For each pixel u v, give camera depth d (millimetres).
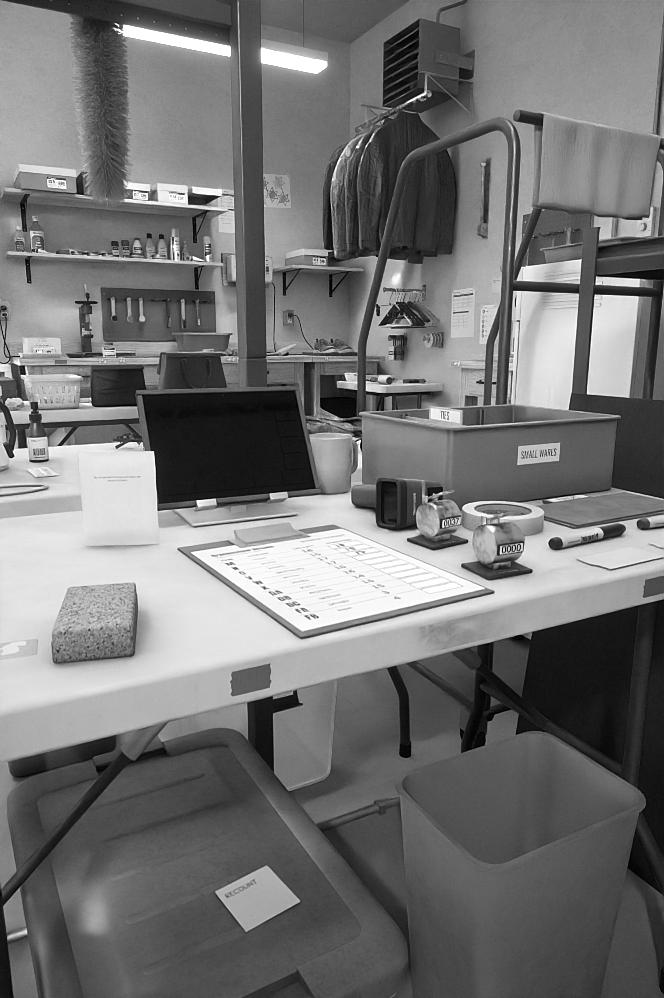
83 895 877
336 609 677
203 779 1106
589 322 1473
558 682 1535
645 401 1359
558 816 1124
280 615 664
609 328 1933
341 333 5431
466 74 4000
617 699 1401
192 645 607
